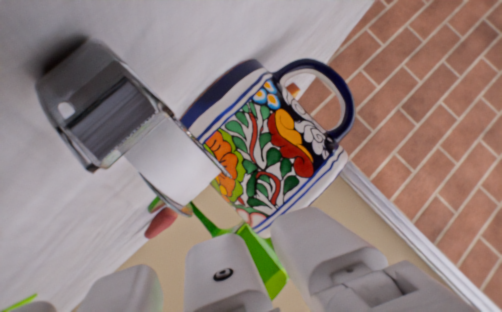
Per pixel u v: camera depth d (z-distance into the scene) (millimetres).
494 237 949
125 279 70
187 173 116
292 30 261
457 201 954
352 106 237
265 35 219
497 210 972
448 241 919
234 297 53
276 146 208
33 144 119
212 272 62
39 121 112
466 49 1095
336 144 230
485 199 974
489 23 1139
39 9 80
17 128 107
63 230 221
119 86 78
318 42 390
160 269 684
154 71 143
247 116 208
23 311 70
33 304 72
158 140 110
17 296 269
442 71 1056
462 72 1070
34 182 142
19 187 136
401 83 1015
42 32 85
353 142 935
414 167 954
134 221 394
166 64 146
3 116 98
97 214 251
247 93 212
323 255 58
